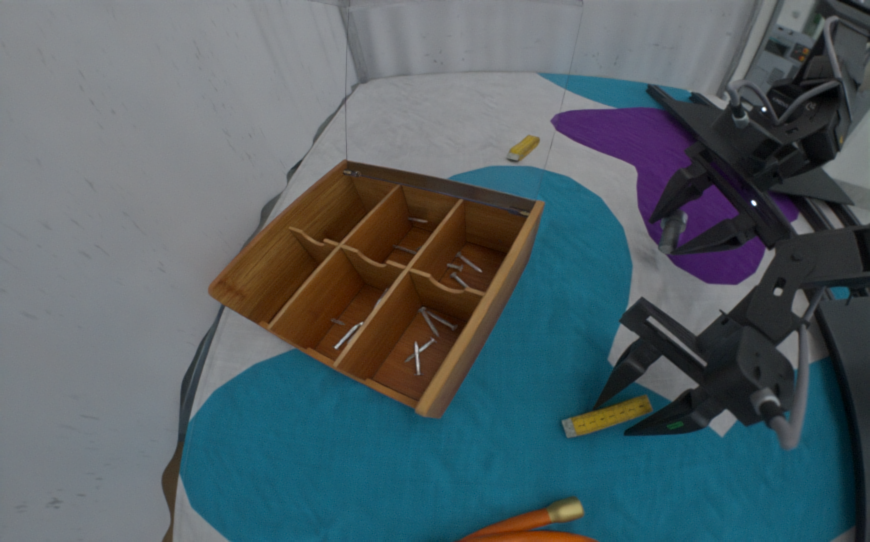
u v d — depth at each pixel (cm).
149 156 24.2
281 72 43.4
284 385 29.2
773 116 18.6
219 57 29.2
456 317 31.9
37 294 13.5
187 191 30.5
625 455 22.6
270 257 29.7
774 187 37.6
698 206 40.2
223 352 31.7
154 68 20.5
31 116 10.0
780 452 18.8
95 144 17.1
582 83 69.9
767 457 19.0
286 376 29.8
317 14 50.2
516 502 21.2
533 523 18.5
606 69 72.8
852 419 17.1
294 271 33.8
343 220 38.2
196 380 46.7
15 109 8.5
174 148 26.8
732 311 17.7
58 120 12.6
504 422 25.9
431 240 27.9
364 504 21.8
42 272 13.9
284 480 23.1
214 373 30.1
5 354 9.9
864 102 78.1
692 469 20.4
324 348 30.7
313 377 29.7
